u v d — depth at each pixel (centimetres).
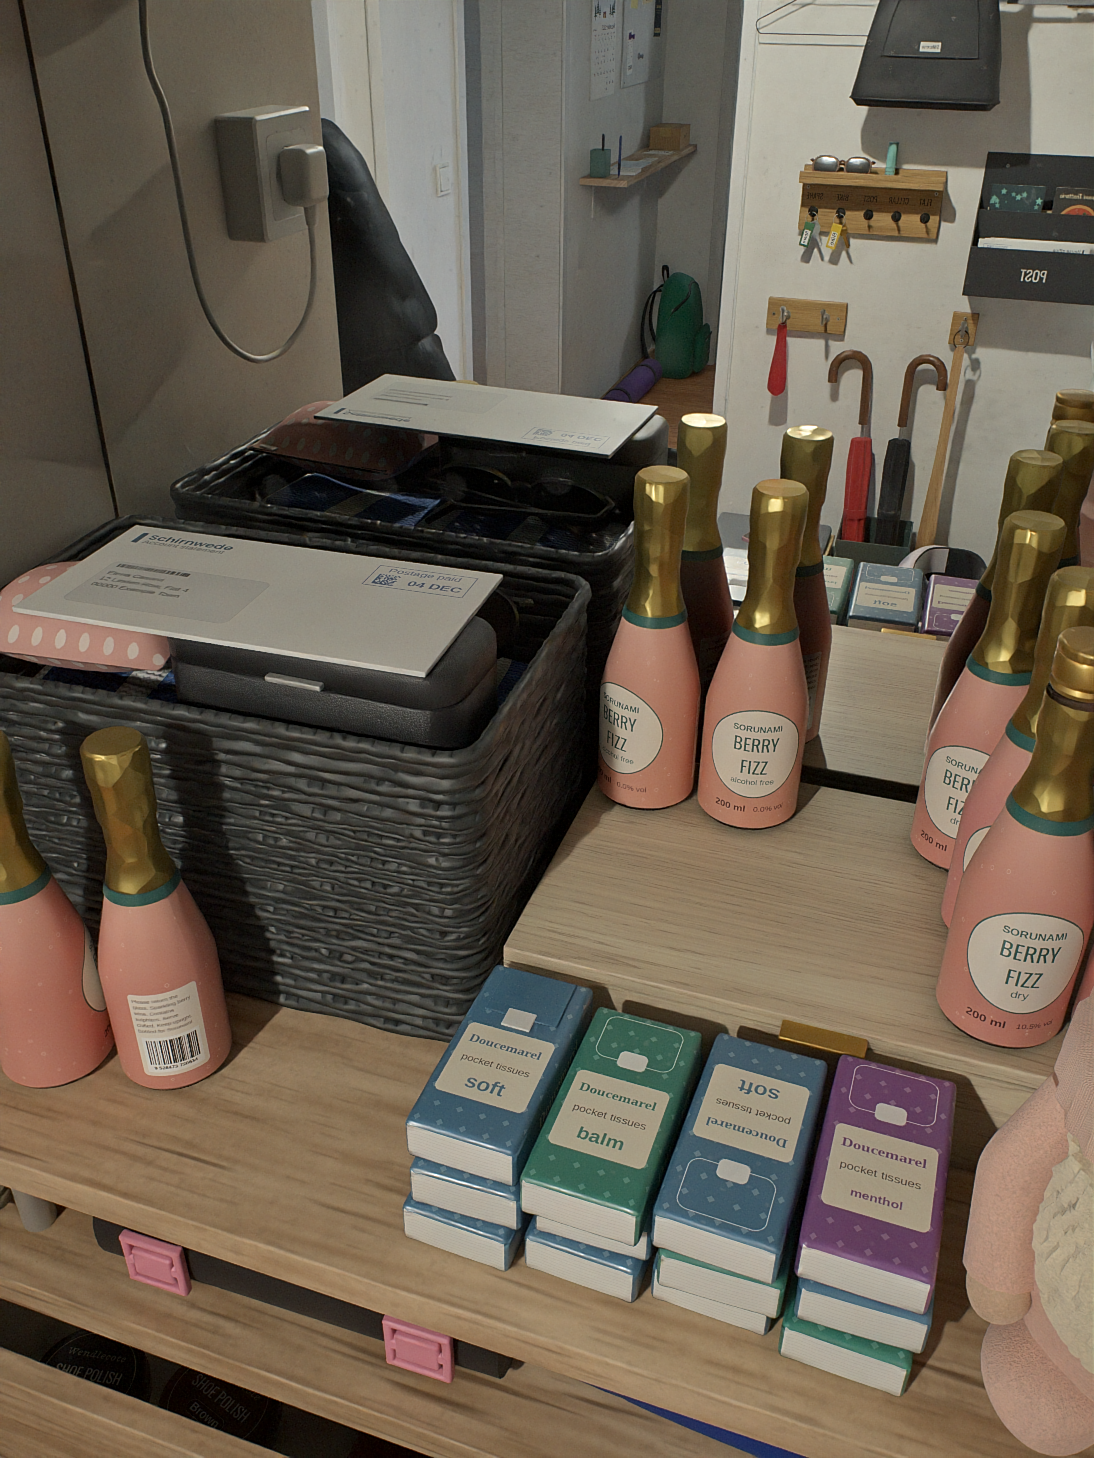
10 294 72.3
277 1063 65.8
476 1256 55.3
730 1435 58.7
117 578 64.4
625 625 68.5
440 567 65.7
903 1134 53.1
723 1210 49.8
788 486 63.3
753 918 64.9
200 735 60.5
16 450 75.0
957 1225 57.6
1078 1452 48.9
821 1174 51.3
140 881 58.4
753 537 64.0
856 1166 51.6
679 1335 52.9
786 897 66.4
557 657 68.1
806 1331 50.7
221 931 67.6
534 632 75.6
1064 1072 45.2
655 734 69.8
